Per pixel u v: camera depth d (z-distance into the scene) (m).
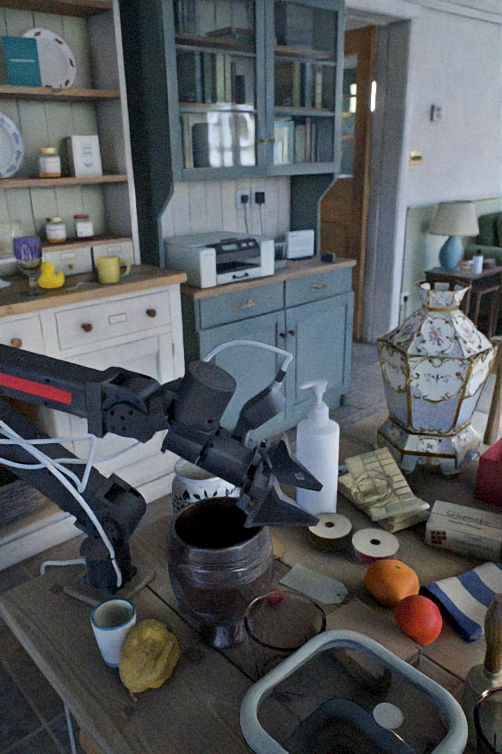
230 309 2.518
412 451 1.085
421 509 0.968
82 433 2.136
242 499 0.647
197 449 0.702
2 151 2.123
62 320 1.974
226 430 0.721
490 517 0.906
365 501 0.973
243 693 0.669
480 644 0.728
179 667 0.705
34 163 2.228
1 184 1.990
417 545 0.910
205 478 0.845
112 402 0.702
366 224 4.087
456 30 3.843
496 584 0.809
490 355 1.052
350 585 0.830
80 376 0.720
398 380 1.074
